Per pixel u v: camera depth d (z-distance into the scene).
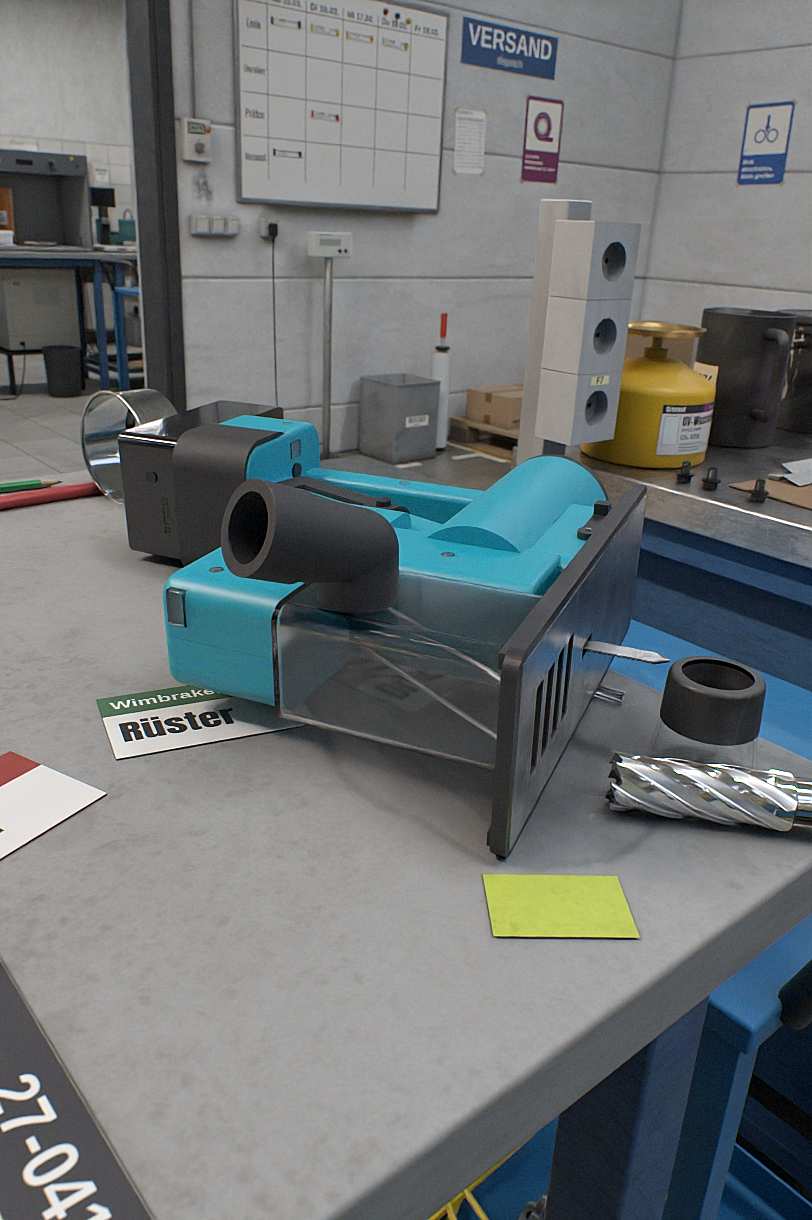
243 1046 0.252
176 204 4.049
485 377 5.552
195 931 0.291
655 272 6.126
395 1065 0.248
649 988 0.281
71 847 0.327
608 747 0.406
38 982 0.269
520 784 0.326
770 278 5.548
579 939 0.296
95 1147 0.220
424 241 4.957
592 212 5.683
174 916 0.297
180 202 4.066
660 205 5.997
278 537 0.320
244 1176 0.218
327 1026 0.259
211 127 4.048
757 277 5.608
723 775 0.348
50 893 0.304
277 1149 0.225
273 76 4.136
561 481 0.508
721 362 1.208
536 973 0.281
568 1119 0.478
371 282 4.826
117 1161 0.217
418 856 0.331
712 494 1.009
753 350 1.188
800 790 0.344
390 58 4.473
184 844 0.331
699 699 0.361
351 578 0.351
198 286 4.239
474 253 5.199
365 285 4.809
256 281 4.413
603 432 1.059
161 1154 0.222
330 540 0.336
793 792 0.342
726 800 0.345
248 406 0.634
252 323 4.469
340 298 4.738
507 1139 0.253
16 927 0.290
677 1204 0.596
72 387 6.109
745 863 0.335
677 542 1.055
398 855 0.331
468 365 5.435
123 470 0.570
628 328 1.086
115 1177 0.214
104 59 7.927
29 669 0.450
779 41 5.227
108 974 0.273
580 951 0.291
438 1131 0.231
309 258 4.553
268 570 0.327
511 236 5.332
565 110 5.290
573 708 0.393
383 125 4.564
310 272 4.581
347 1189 0.216
